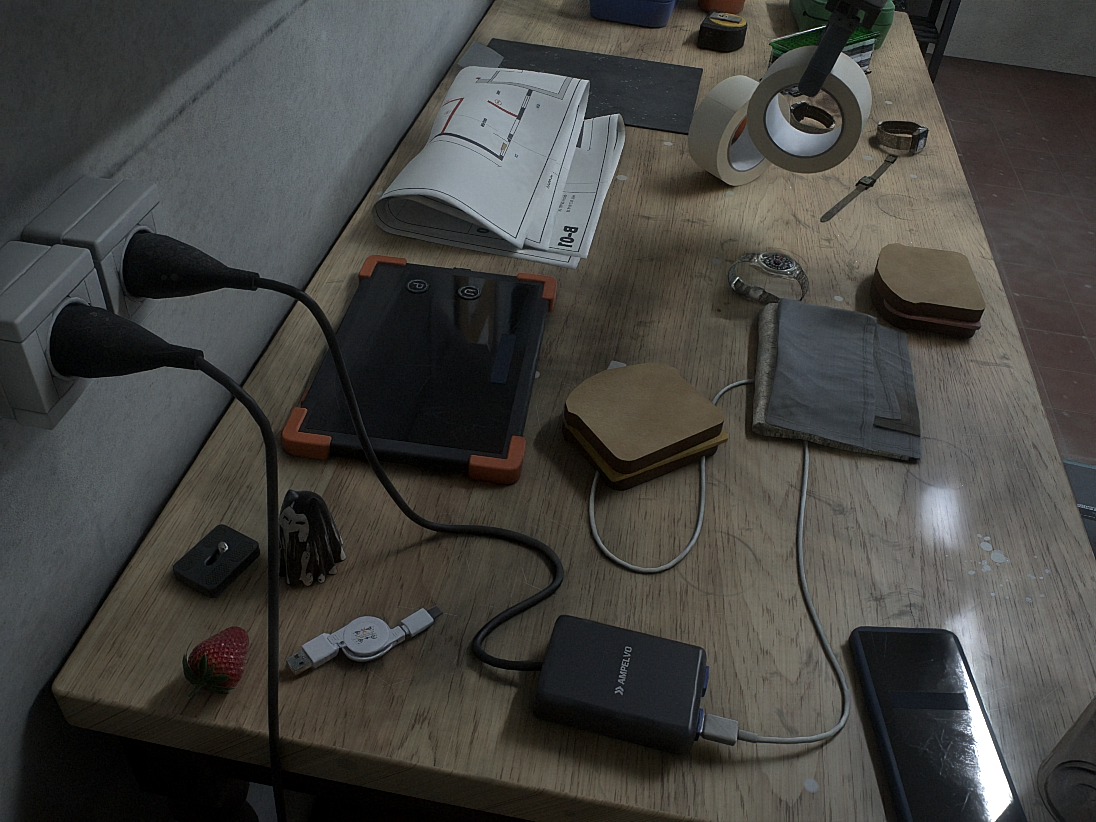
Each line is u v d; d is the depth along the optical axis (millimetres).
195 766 662
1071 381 2177
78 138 555
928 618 681
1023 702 633
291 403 807
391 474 753
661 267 1004
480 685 617
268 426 503
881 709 609
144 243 545
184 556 666
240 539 680
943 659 641
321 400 789
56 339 485
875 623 675
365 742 582
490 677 622
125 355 489
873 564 716
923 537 740
